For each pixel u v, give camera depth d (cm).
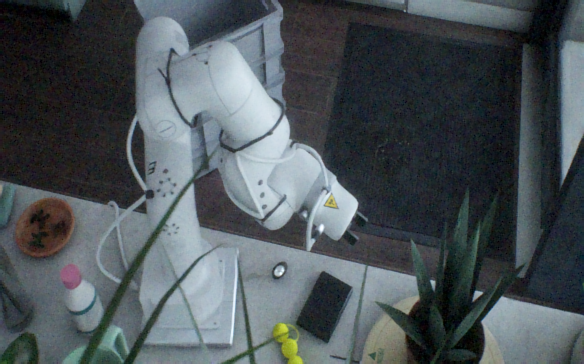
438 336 103.2
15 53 274.4
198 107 92.8
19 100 260.9
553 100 239.4
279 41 222.1
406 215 230.2
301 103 257.9
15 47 275.8
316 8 285.0
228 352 126.1
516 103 256.2
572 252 194.1
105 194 237.5
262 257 136.5
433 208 231.4
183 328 126.7
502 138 246.7
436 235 225.9
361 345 126.4
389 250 224.1
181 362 125.2
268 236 227.6
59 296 132.6
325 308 129.3
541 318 128.7
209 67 90.0
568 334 126.9
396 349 123.0
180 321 125.6
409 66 266.2
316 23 280.4
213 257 126.1
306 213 107.8
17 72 268.6
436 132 248.6
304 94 260.2
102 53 273.3
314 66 267.8
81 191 238.3
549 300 212.6
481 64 265.9
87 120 255.2
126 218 141.8
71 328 129.1
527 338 126.6
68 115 256.6
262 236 227.7
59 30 280.6
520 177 238.4
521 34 275.2
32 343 112.6
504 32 276.0
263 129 97.8
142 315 130.3
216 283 124.8
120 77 266.3
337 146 245.9
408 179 237.9
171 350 126.5
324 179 105.6
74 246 138.5
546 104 245.7
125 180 240.5
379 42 273.0
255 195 101.2
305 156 108.0
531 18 269.6
